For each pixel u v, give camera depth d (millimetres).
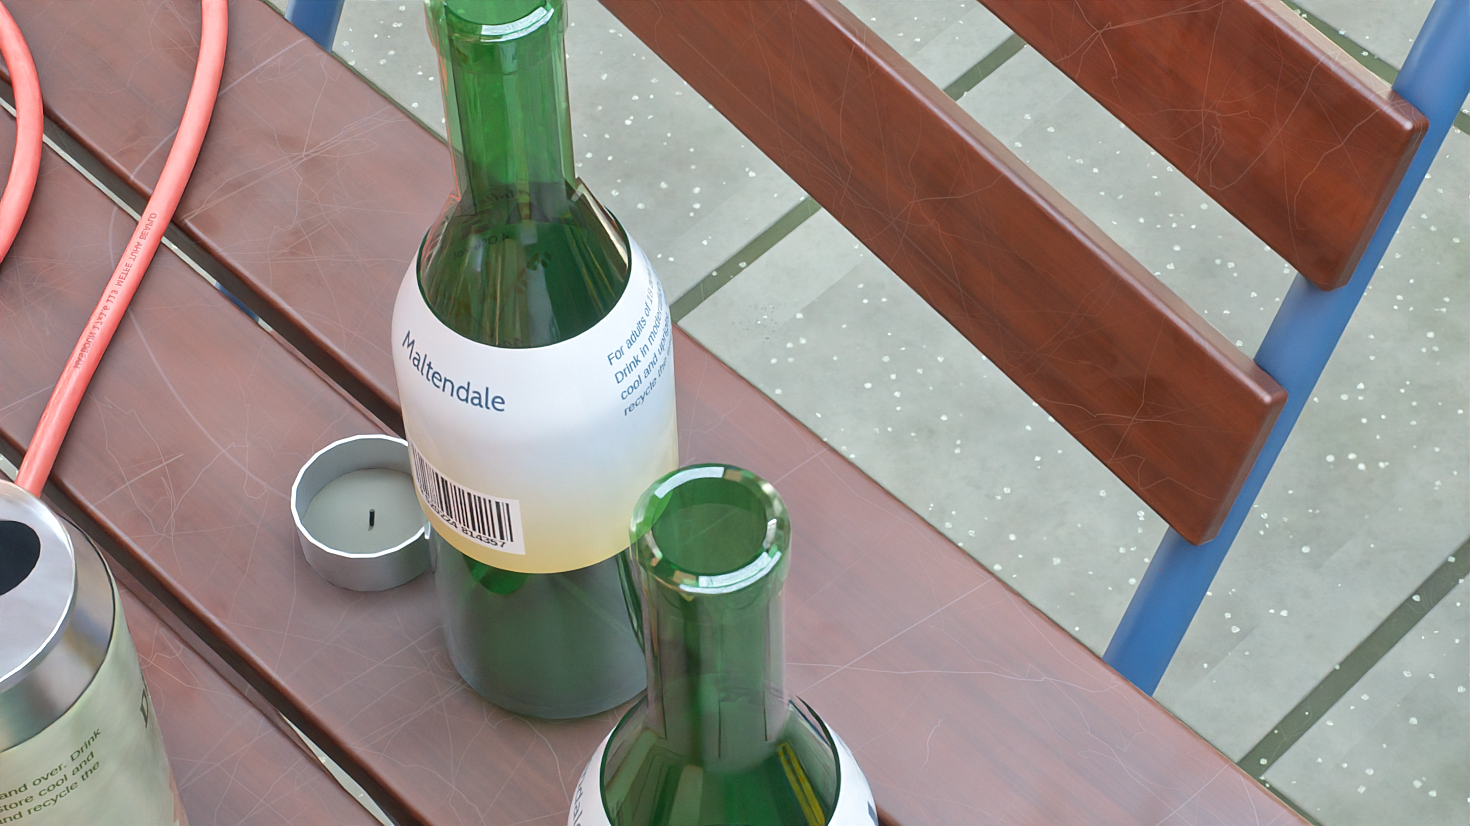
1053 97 1885
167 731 802
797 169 972
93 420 859
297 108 923
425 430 719
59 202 904
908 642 815
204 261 901
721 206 1840
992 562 1694
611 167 1858
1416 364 1768
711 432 854
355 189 905
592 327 695
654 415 724
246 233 896
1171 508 896
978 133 922
